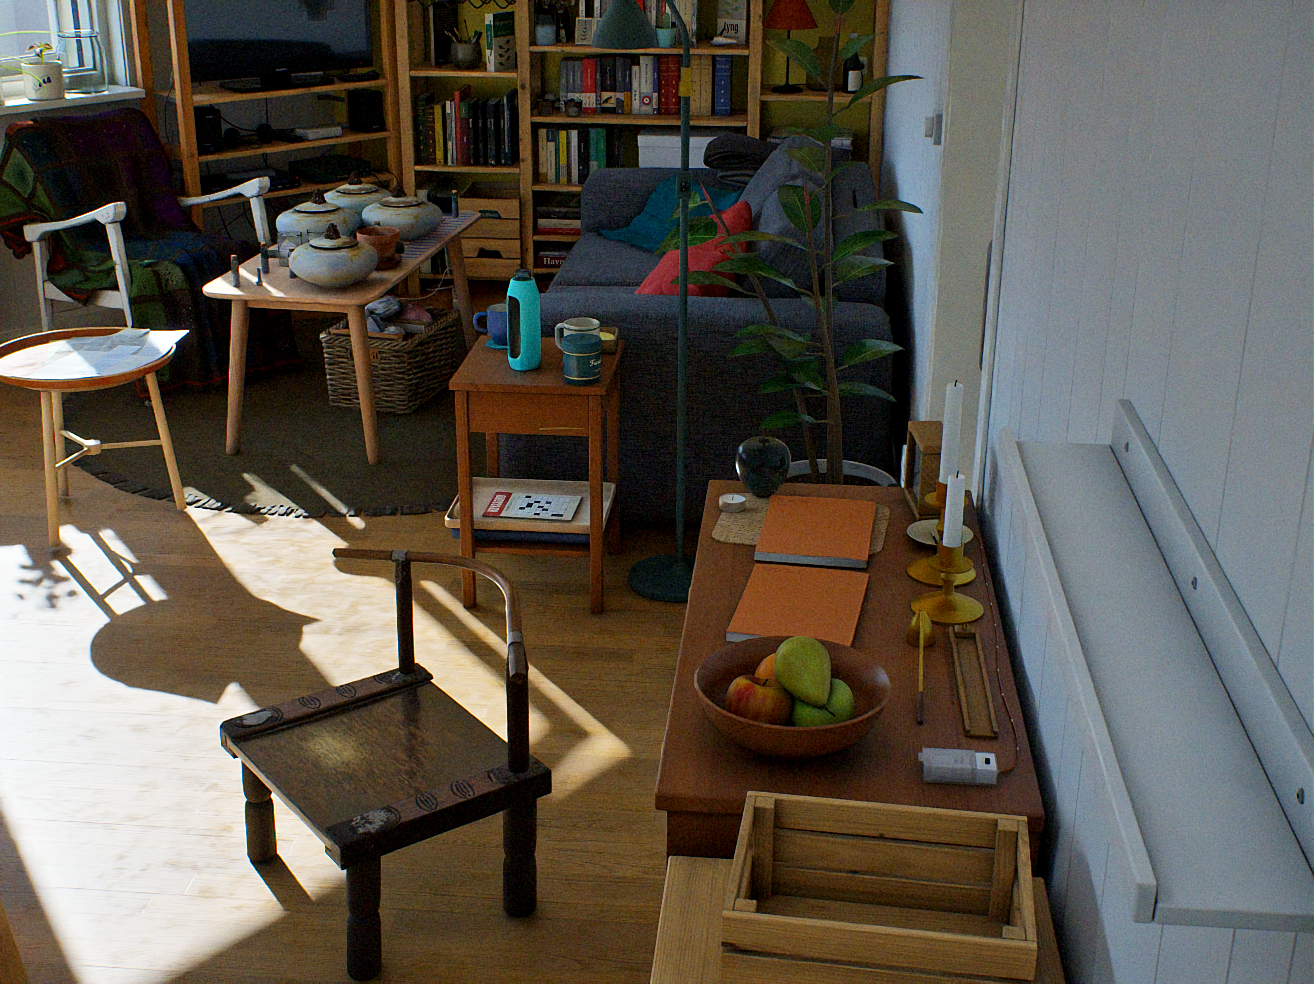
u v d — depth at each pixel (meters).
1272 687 0.916
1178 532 1.141
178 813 3.053
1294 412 0.926
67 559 4.114
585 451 4.139
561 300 4.147
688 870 1.650
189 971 2.630
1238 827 0.859
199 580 4.004
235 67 5.853
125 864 2.902
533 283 3.691
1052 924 1.573
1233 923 0.796
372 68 6.503
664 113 6.270
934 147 3.657
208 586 3.972
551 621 3.807
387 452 4.828
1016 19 2.198
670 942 1.543
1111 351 1.478
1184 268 1.207
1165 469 1.232
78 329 4.382
